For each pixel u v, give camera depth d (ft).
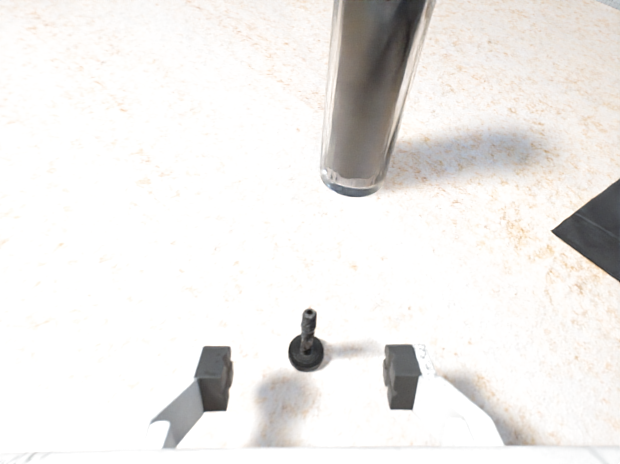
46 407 0.571
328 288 0.701
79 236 0.746
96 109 0.968
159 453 0.338
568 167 0.908
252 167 0.871
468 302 0.695
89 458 0.334
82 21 1.210
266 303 0.679
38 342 0.625
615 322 0.683
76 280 0.692
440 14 1.326
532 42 1.237
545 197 0.850
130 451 0.341
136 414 0.397
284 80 1.070
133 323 0.649
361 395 0.596
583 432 0.578
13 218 0.765
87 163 0.859
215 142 0.915
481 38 1.241
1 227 0.752
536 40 1.245
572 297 0.709
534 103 1.049
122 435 0.377
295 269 0.721
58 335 0.633
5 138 0.895
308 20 1.270
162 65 1.090
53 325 0.643
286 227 0.777
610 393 0.612
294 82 1.067
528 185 0.870
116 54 1.112
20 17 1.208
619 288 0.724
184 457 0.333
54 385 0.589
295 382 0.603
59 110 0.960
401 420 0.577
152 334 0.640
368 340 0.647
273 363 0.619
